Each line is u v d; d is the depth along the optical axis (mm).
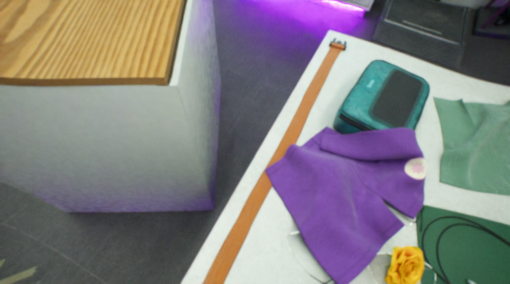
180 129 635
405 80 700
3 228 1080
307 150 661
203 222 1119
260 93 1534
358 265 510
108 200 1006
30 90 506
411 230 576
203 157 837
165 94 532
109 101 543
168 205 1074
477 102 789
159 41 549
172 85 513
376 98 662
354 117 637
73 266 1005
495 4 2074
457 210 604
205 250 539
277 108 1477
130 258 1031
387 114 634
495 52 1827
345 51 900
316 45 1791
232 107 1468
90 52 525
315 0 2065
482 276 531
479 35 1923
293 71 1645
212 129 1093
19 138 641
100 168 787
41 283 978
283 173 633
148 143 681
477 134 694
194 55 699
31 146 673
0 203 1133
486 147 702
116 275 995
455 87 829
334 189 563
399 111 639
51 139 650
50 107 550
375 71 719
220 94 1518
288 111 747
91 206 1058
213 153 1124
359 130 646
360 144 643
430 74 856
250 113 1450
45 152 700
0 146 668
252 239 554
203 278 511
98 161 751
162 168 801
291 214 580
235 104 1481
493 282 528
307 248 549
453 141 710
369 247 534
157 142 679
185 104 580
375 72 717
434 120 750
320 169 587
